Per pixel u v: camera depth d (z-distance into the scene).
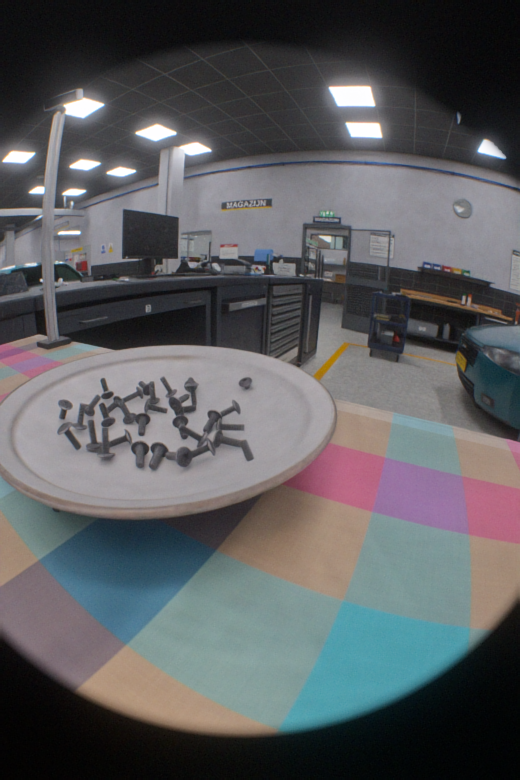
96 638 0.091
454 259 4.586
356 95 2.669
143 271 1.936
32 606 0.096
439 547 0.141
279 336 2.598
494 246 4.058
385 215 4.949
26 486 0.117
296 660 0.090
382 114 3.032
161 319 1.734
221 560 0.144
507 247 3.911
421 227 4.693
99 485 0.162
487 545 0.133
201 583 0.129
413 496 0.188
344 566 0.139
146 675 0.080
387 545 0.149
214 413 0.259
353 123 3.553
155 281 1.165
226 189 6.241
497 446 0.241
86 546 0.141
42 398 0.242
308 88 2.720
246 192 6.065
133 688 0.073
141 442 0.210
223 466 0.200
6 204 6.525
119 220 7.977
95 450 0.215
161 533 0.159
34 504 0.163
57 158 0.416
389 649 0.089
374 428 0.283
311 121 3.753
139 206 7.489
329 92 2.741
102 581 0.122
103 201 8.046
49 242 0.483
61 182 6.087
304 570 0.138
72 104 2.600
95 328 1.594
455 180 3.967
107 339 1.693
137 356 0.345
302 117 3.647
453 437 0.263
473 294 4.604
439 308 5.049
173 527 0.164
